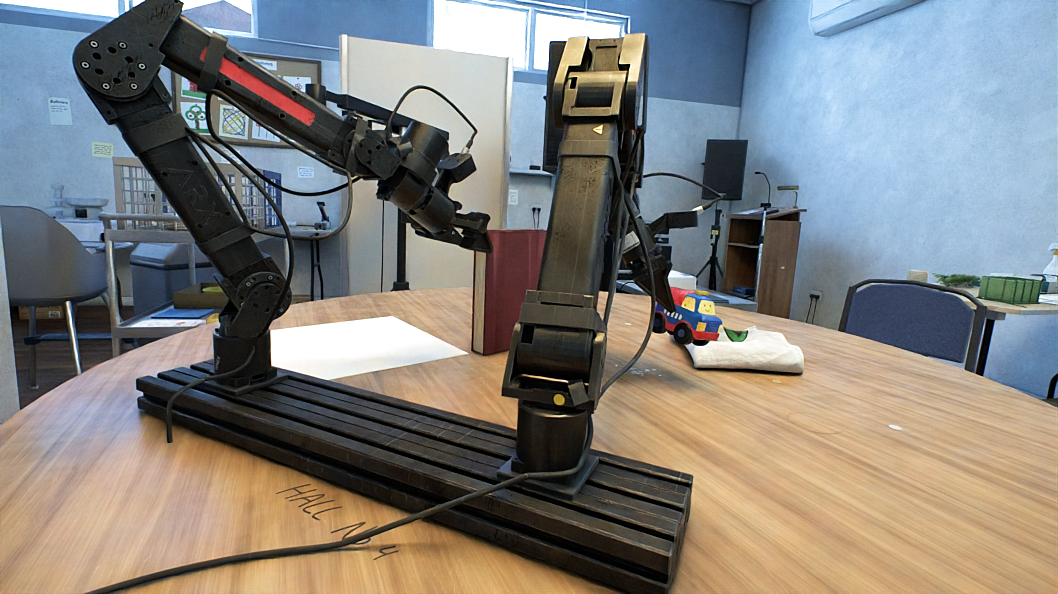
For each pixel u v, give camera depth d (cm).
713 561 39.6
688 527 43.6
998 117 307.7
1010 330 300.4
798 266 461.1
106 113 47.7
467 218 74.6
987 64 313.9
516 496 39.8
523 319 42.7
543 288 44.0
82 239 341.4
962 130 327.4
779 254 407.6
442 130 275.1
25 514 41.4
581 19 494.6
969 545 42.9
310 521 42.2
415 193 69.1
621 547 35.4
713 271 507.5
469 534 41.4
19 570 35.5
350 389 60.4
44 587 34.1
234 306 62.9
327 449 47.3
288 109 57.8
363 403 56.5
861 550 41.7
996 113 308.8
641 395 73.6
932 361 98.0
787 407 71.6
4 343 178.3
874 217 387.6
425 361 84.3
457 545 40.1
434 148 69.5
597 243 44.7
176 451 52.3
